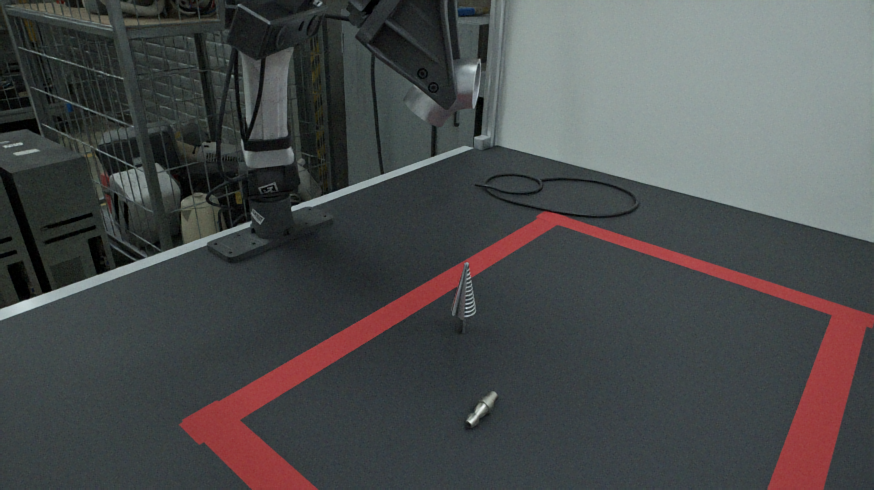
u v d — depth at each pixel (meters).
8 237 1.595
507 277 0.801
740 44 0.956
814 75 0.905
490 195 1.072
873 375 0.630
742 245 0.911
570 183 1.140
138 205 1.725
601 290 0.776
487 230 0.935
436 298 0.747
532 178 1.150
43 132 2.025
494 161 1.249
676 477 0.499
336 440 0.526
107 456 0.503
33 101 1.971
